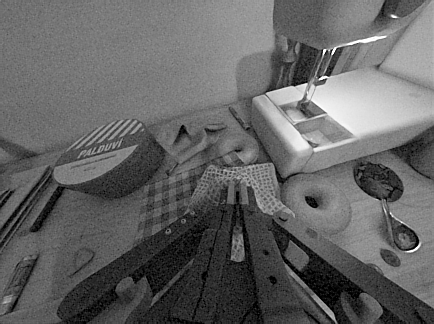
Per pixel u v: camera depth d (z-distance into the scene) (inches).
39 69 10.40
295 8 4.60
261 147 11.46
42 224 10.08
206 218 3.19
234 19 10.74
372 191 7.74
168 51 11.36
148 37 10.40
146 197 10.10
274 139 8.32
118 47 10.45
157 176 11.23
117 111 14.32
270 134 8.73
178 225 2.77
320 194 7.22
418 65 8.11
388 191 7.39
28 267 8.07
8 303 7.04
